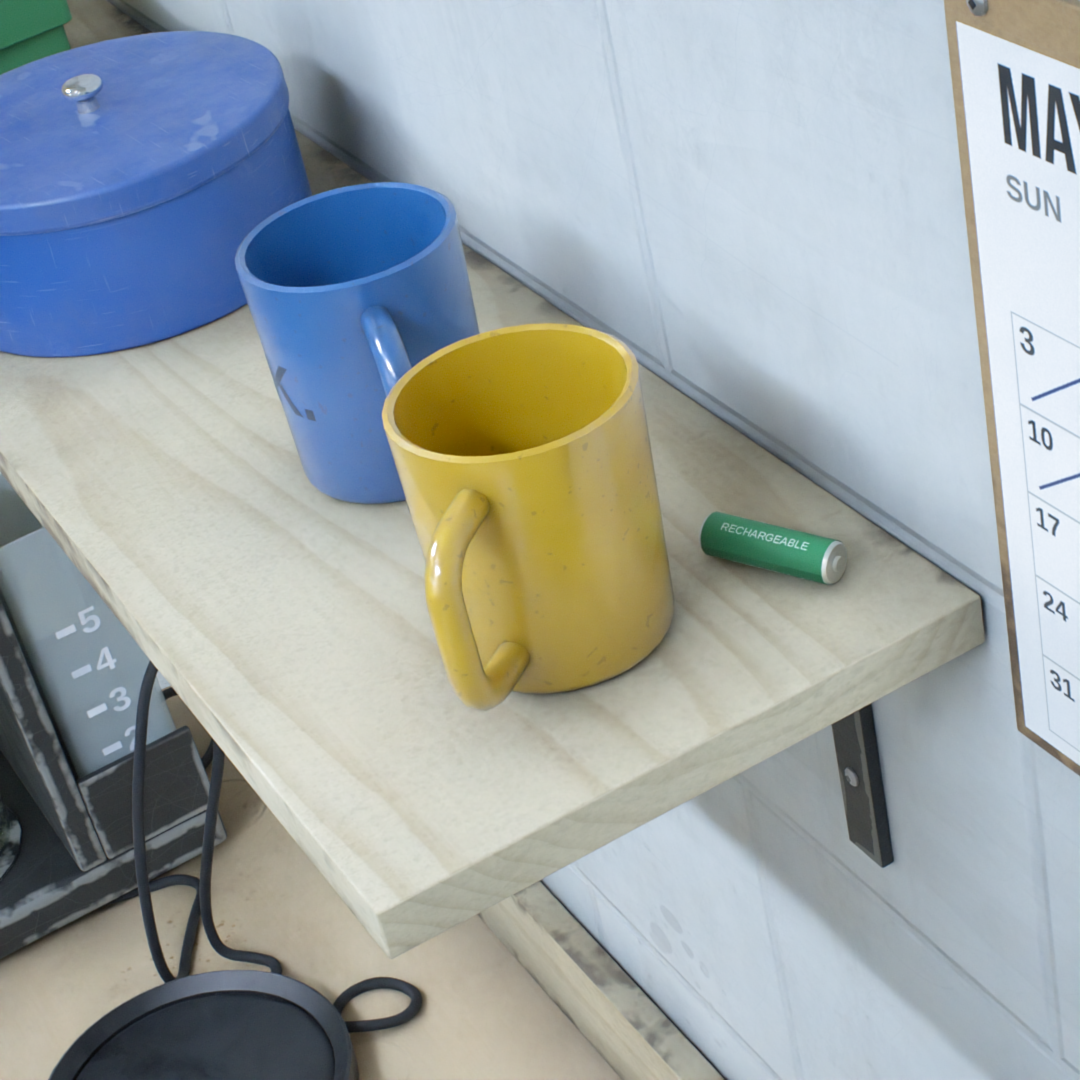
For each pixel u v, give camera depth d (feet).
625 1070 4.259
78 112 3.366
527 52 2.902
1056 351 2.128
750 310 2.667
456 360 2.484
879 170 2.292
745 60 2.432
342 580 2.713
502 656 2.399
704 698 2.409
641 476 2.382
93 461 3.049
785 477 2.712
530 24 2.860
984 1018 2.932
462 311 2.755
